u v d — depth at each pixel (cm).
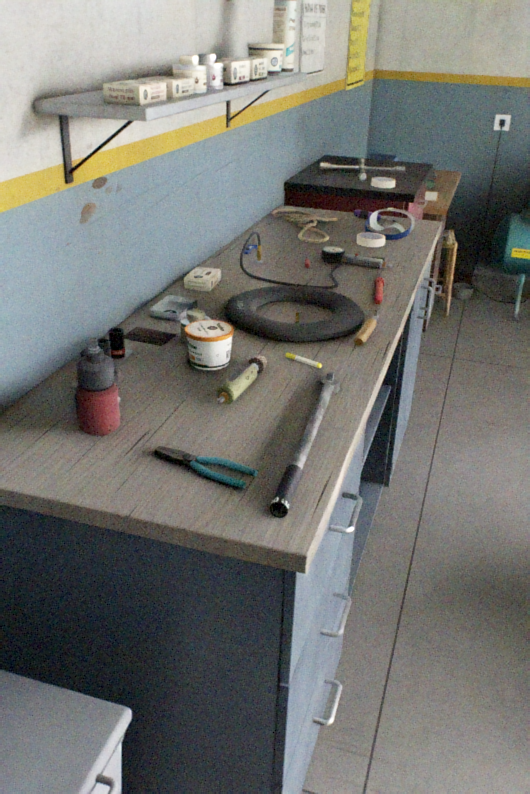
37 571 123.7
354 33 371.5
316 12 297.0
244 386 144.1
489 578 234.0
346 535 160.0
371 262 220.7
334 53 340.4
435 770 173.4
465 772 173.2
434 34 425.9
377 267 220.5
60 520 116.8
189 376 151.8
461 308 454.1
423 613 219.2
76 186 148.5
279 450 127.1
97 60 148.4
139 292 184.3
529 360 387.1
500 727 184.6
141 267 183.1
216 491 115.6
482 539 251.5
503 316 444.1
